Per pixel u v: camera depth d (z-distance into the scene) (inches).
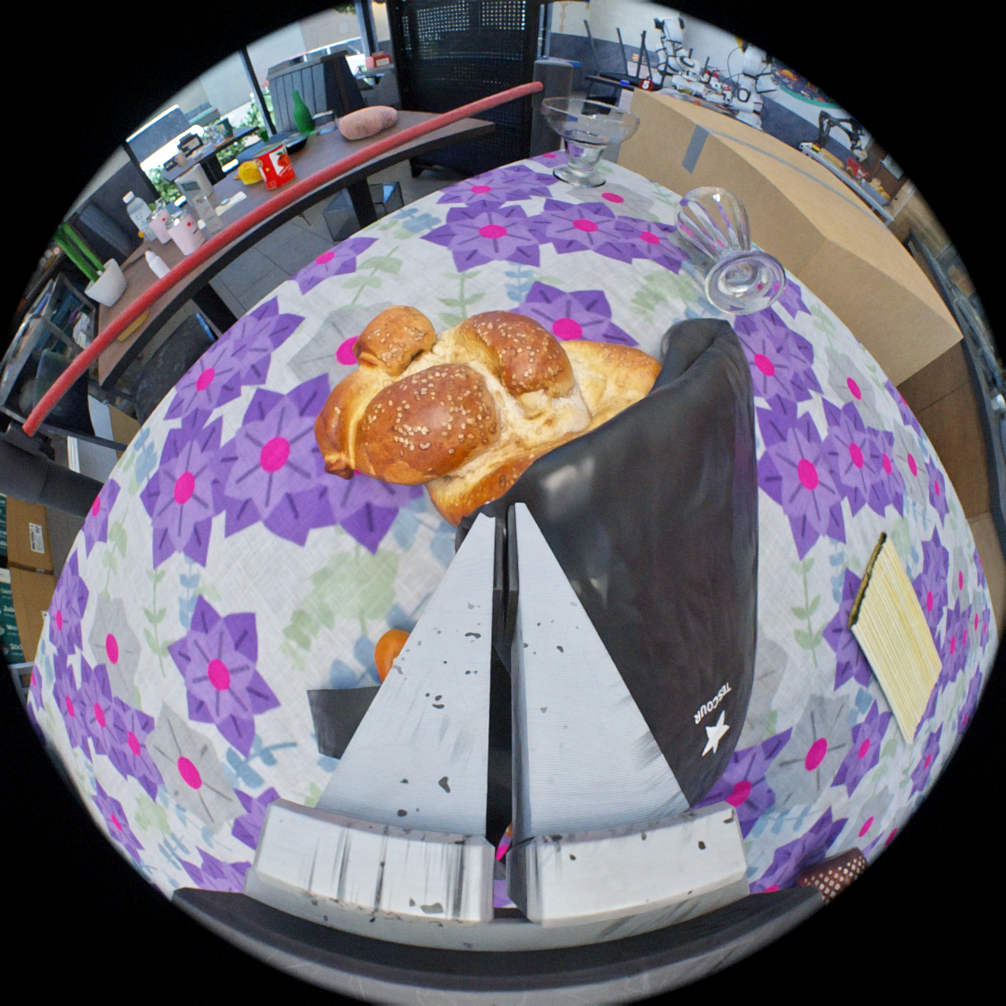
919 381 29.95
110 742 5.59
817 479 8.70
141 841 4.23
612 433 4.32
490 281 10.33
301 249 58.78
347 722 6.04
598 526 4.48
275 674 7.12
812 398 9.56
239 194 21.35
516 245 10.93
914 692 6.01
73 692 5.83
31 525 33.97
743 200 16.21
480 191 12.20
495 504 3.64
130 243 41.76
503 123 43.26
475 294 10.15
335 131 26.03
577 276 10.49
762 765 6.40
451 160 58.40
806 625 7.49
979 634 6.34
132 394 28.74
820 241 11.52
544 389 6.52
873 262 11.45
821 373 9.94
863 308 15.52
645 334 9.85
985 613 6.64
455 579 2.72
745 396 5.54
